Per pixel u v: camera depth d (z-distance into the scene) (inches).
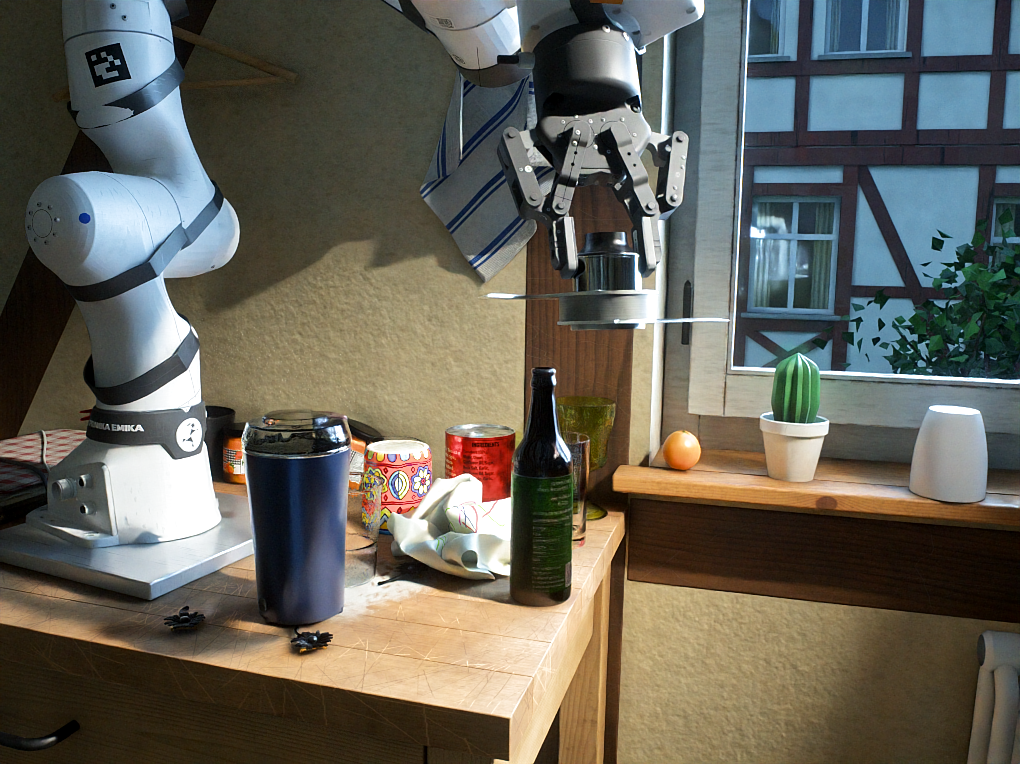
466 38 26.26
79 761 29.26
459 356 45.51
